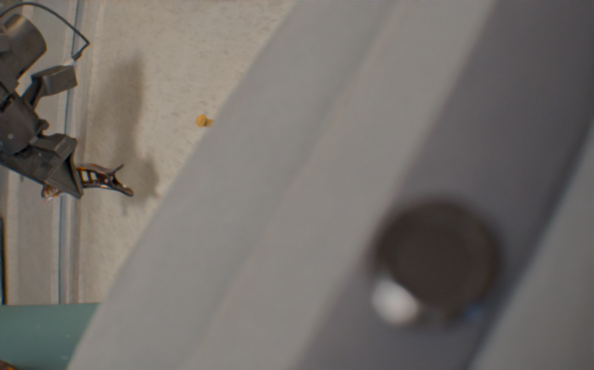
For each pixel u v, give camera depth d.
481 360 0.093
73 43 1.469
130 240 0.915
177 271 0.173
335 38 0.173
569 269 0.095
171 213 0.188
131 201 0.915
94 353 0.181
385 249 0.098
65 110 1.486
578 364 0.092
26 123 0.665
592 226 0.097
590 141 0.100
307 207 0.119
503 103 0.103
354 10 0.173
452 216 0.097
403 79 0.117
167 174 0.801
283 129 0.171
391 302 0.095
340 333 0.099
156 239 0.187
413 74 0.116
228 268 0.164
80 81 1.319
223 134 0.189
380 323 0.097
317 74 0.172
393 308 0.095
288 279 0.112
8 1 2.390
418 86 0.114
